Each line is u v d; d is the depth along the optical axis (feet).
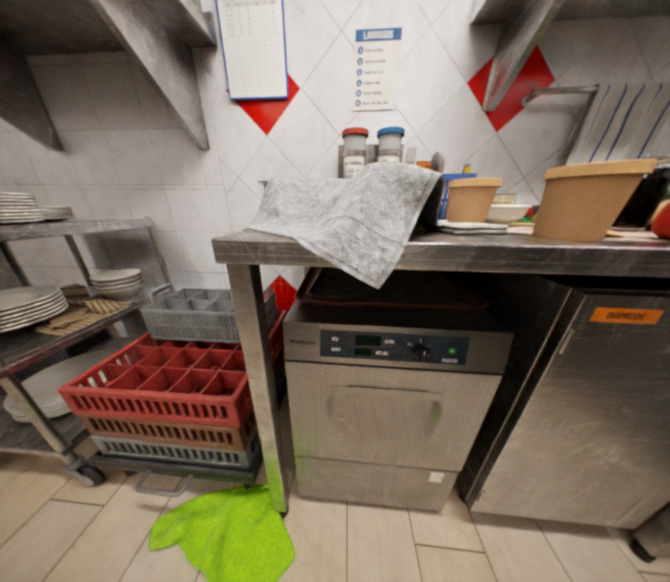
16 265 3.630
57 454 2.056
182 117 2.255
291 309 1.537
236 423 1.780
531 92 2.081
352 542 1.942
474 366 1.342
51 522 2.046
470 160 2.499
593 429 1.403
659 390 1.240
